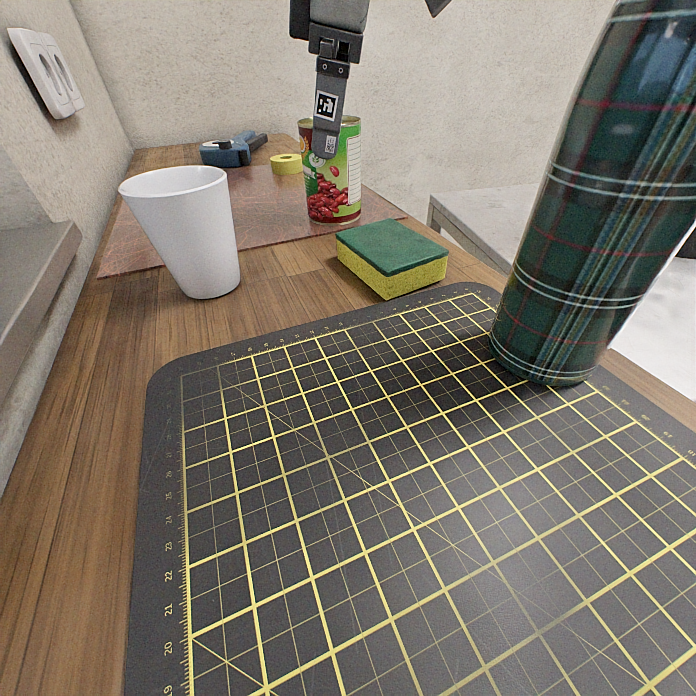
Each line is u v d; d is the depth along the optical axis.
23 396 0.226
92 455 0.191
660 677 0.115
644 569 0.139
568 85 1.204
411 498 0.164
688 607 0.129
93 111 0.603
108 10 0.696
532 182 1.426
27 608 0.138
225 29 0.780
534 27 1.036
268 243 0.389
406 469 0.175
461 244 0.566
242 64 0.830
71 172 0.421
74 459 0.189
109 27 0.711
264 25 0.801
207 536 0.154
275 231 0.414
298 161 0.600
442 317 0.272
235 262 0.307
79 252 0.376
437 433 0.191
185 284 0.295
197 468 0.180
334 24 0.282
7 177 0.303
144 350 0.258
